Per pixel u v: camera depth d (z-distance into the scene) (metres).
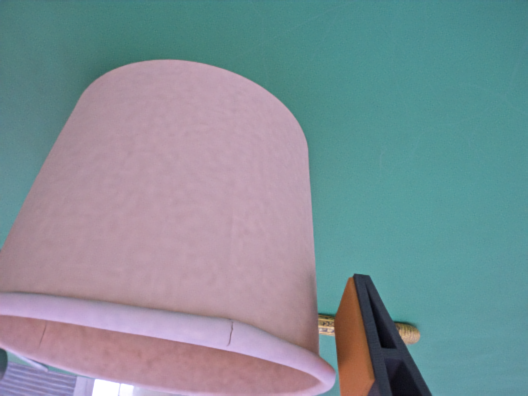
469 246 0.182
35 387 1.996
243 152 0.096
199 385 0.144
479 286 0.222
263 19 0.094
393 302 0.252
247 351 0.070
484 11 0.084
